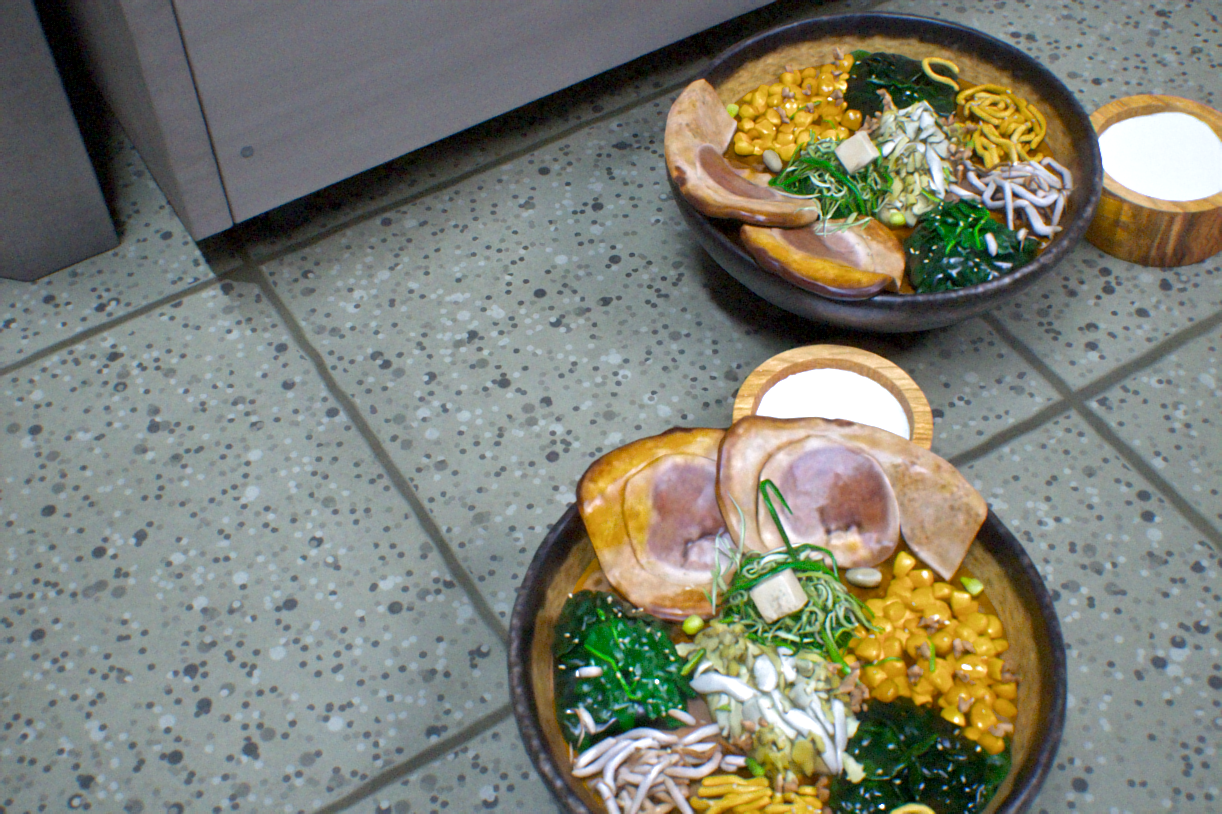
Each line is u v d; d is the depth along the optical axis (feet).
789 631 2.099
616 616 2.126
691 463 2.222
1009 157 2.695
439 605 2.416
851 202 2.605
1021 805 1.907
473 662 2.352
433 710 2.304
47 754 2.276
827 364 2.541
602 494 2.180
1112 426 2.598
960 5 3.294
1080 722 2.267
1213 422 2.598
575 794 1.929
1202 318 2.740
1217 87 3.114
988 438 2.589
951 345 2.715
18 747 2.284
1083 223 2.516
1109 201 2.768
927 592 2.159
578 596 2.172
